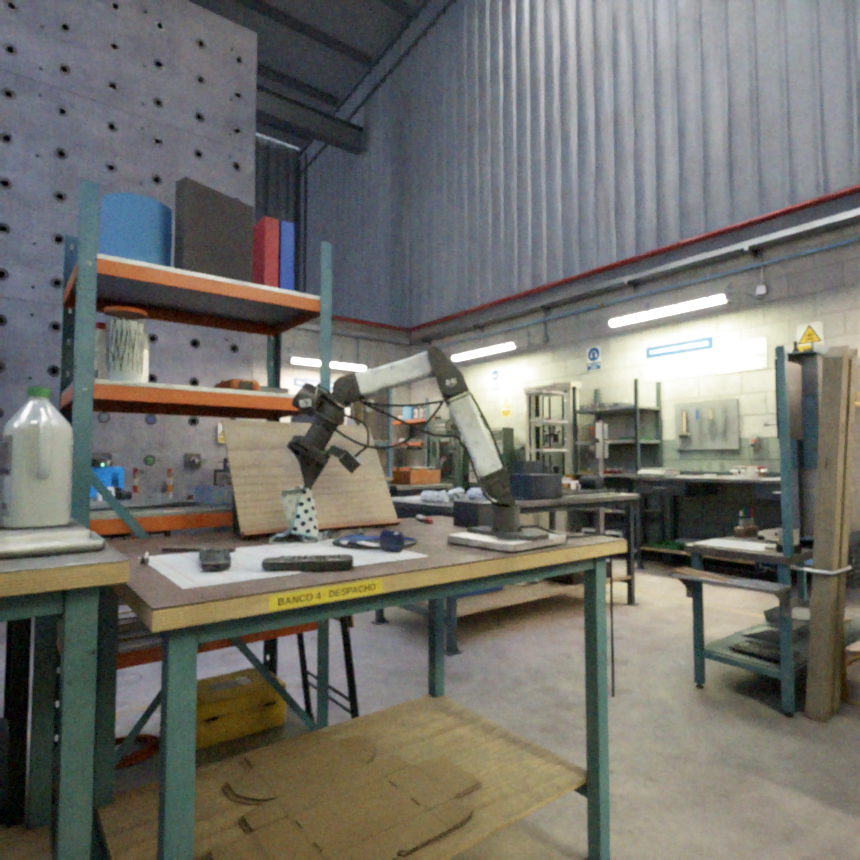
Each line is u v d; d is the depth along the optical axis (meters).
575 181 6.838
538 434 6.766
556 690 2.445
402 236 9.721
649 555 5.833
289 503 1.340
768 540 2.528
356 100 11.189
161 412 1.900
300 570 0.985
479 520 1.602
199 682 1.848
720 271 5.345
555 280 7.009
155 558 1.122
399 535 1.173
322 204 12.199
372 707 2.279
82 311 1.402
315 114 10.237
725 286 5.304
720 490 5.284
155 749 1.660
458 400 1.306
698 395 5.478
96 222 1.428
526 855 1.423
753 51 5.259
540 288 6.950
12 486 1.113
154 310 1.900
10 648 1.761
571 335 6.713
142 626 1.596
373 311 10.400
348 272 11.213
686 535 5.529
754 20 5.260
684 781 1.751
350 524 1.536
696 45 5.691
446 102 8.916
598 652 1.378
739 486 5.150
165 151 7.130
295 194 13.163
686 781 1.751
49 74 6.404
